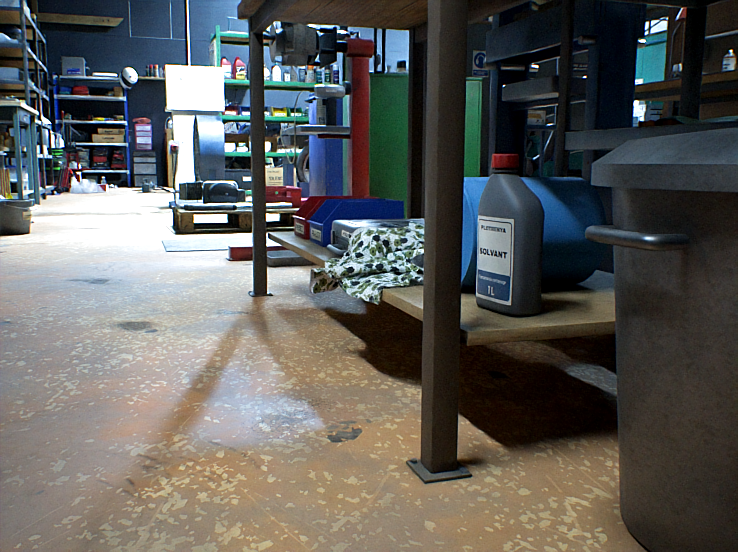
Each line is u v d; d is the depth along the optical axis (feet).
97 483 3.153
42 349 5.393
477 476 3.245
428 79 3.066
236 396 4.335
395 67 44.584
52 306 6.993
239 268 9.565
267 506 2.951
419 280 4.415
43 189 26.052
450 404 3.205
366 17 7.217
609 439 3.690
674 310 2.352
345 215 6.364
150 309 6.876
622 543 2.678
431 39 3.019
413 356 5.255
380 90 11.604
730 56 13.334
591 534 2.742
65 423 3.873
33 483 3.150
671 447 2.439
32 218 17.725
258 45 7.245
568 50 5.655
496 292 3.542
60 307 6.947
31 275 8.883
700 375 2.312
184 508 2.930
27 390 4.427
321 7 6.764
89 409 4.094
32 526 2.779
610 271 6.566
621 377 2.683
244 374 4.786
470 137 12.217
